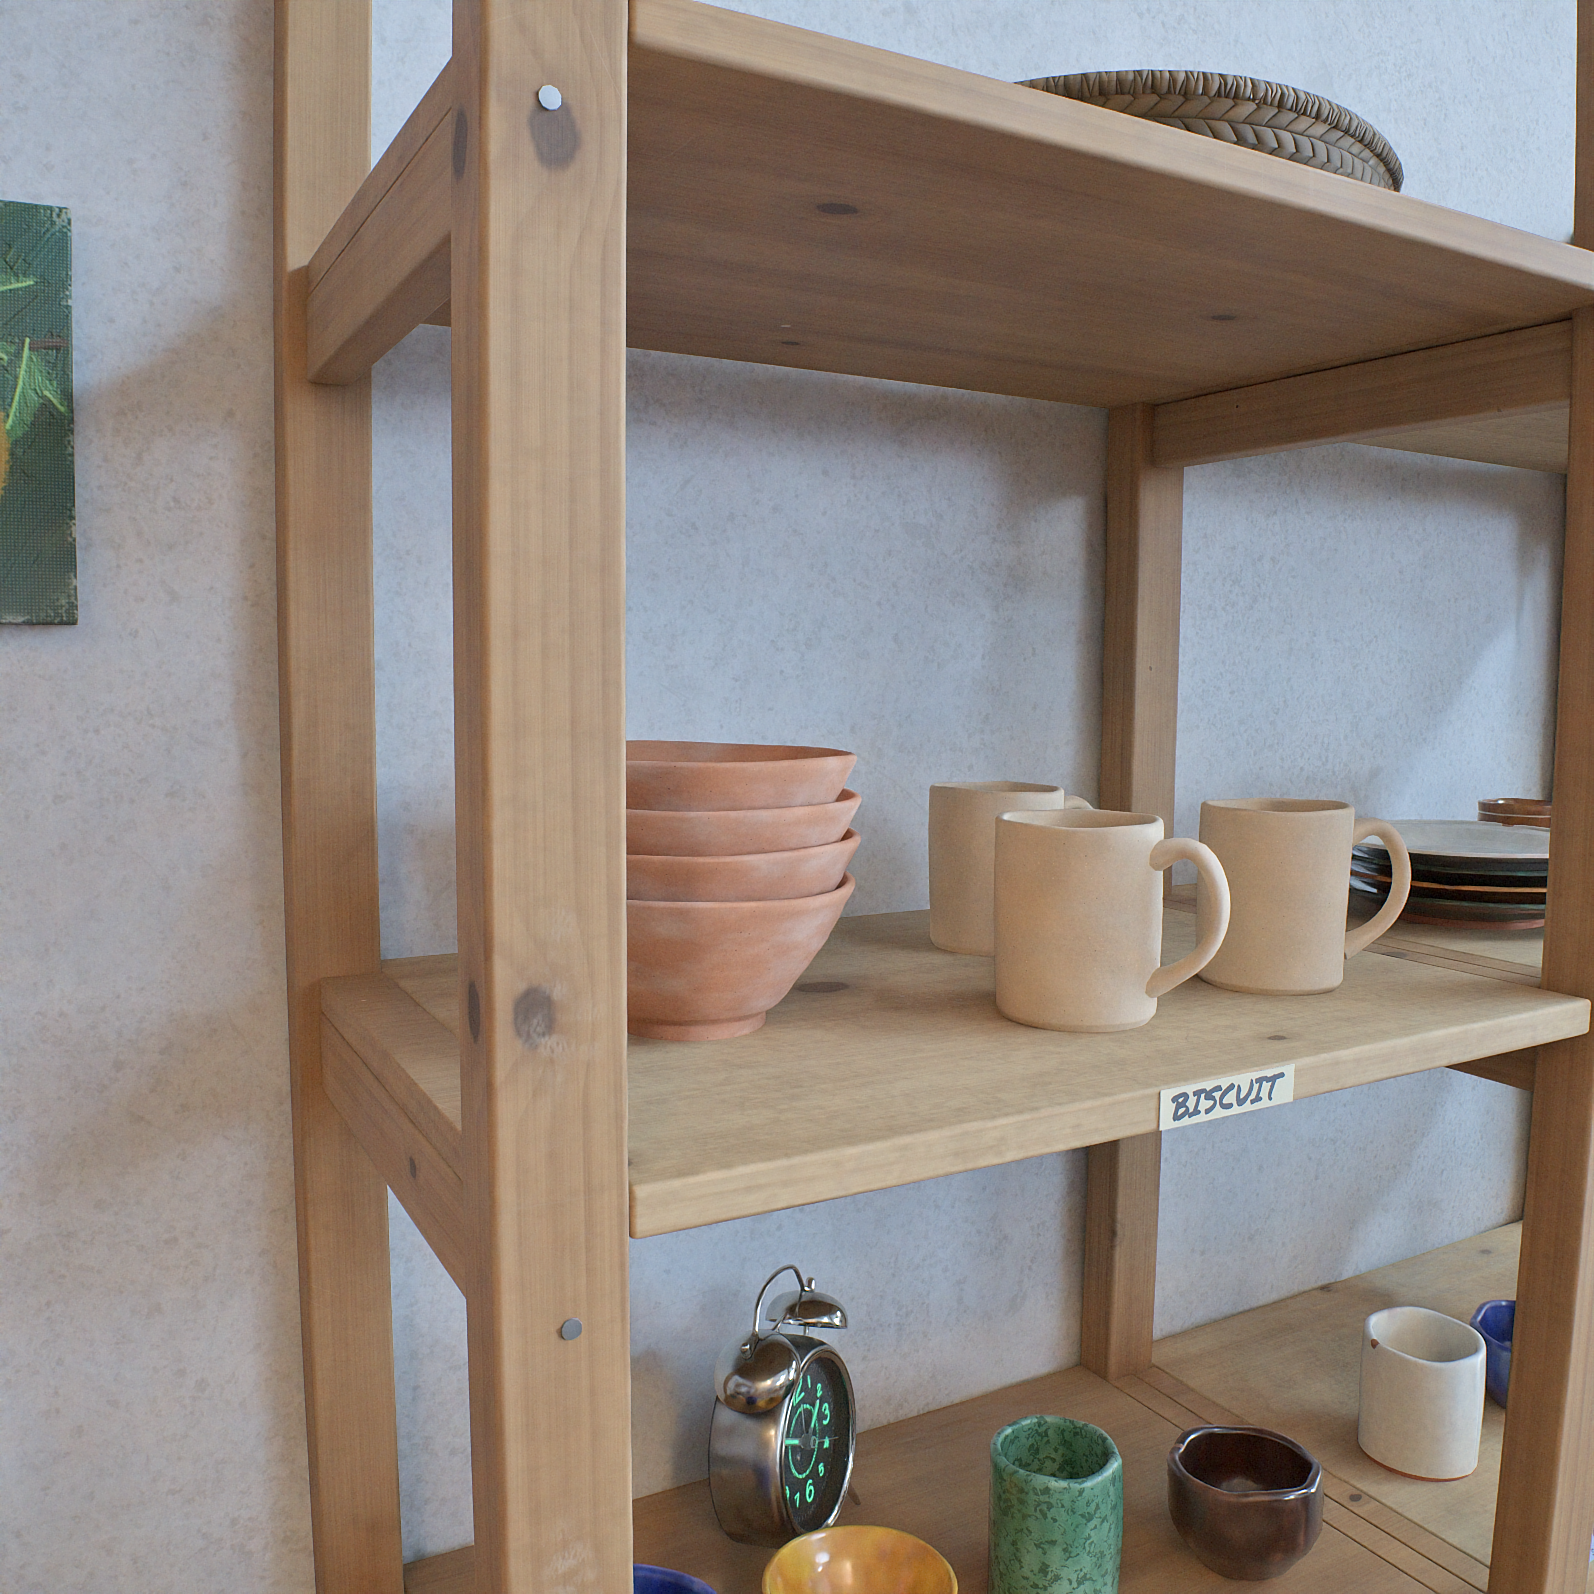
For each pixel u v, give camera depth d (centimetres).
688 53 40.5
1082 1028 61.3
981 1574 78.4
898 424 89.7
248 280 70.0
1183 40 98.8
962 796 77.4
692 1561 79.4
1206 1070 55.6
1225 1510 75.5
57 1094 68.8
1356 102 108.0
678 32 40.2
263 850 72.9
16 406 63.8
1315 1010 65.4
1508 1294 113.8
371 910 72.0
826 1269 92.5
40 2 64.1
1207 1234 110.1
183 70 67.6
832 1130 48.2
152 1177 71.4
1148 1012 62.5
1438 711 118.6
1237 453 88.6
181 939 71.2
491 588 38.7
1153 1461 90.0
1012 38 91.5
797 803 57.5
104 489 67.6
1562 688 68.5
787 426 85.8
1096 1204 101.3
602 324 39.6
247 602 71.4
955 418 91.8
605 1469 42.7
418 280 49.8
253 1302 74.4
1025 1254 100.9
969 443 92.5
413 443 74.9
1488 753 122.6
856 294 67.3
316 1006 71.0
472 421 38.9
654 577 82.4
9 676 66.3
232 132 69.0
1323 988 68.5
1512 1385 71.9
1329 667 111.4
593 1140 41.6
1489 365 72.3
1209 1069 55.7
